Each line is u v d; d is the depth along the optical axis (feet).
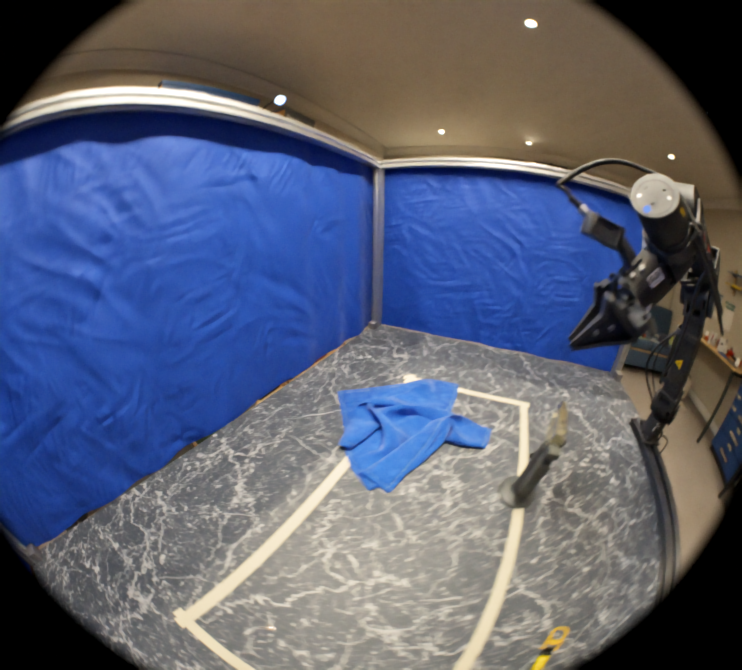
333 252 2.335
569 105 2.808
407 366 2.375
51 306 0.523
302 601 0.560
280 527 0.912
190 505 0.920
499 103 4.075
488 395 1.889
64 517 0.380
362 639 0.394
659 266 0.388
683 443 2.041
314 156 1.791
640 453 0.901
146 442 1.021
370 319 3.398
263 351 1.842
